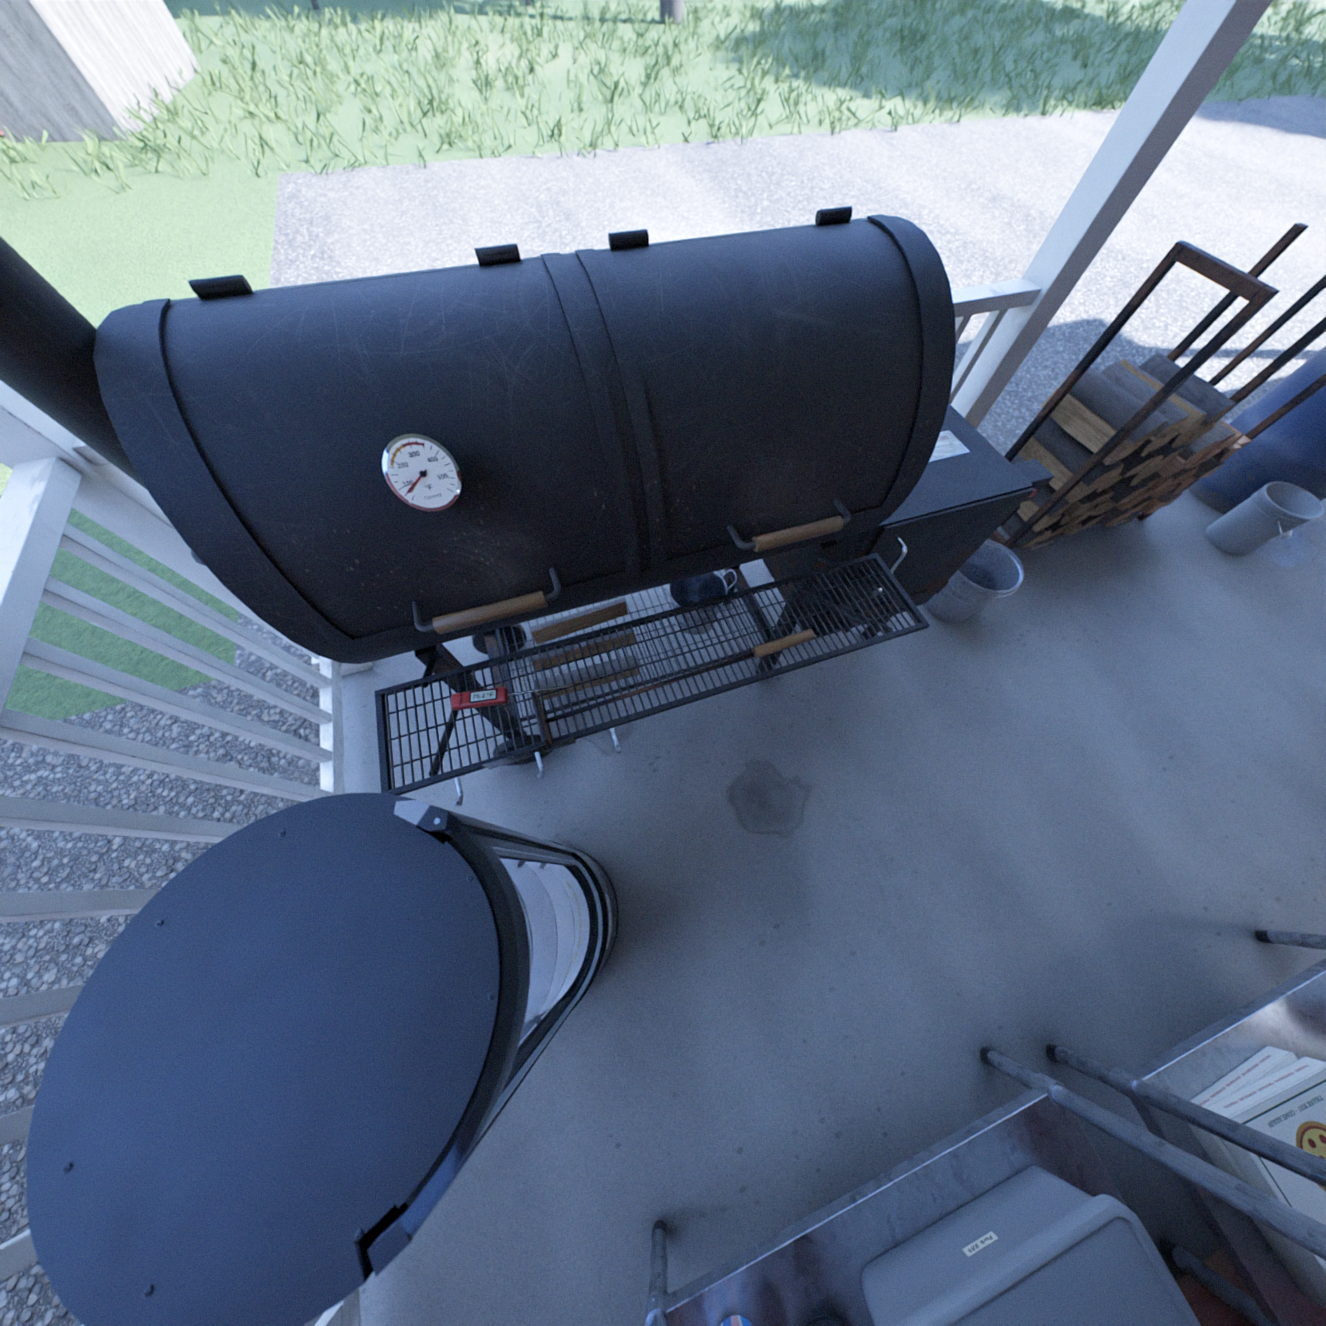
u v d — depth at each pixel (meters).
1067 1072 1.160
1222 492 2.103
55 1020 1.151
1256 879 1.390
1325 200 4.119
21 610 0.687
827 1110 1.112
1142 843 1.430
